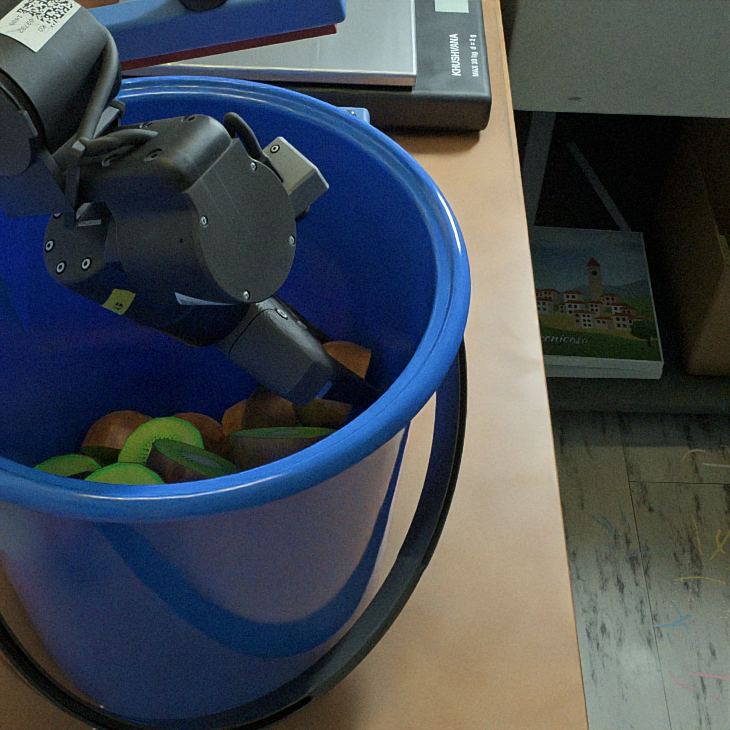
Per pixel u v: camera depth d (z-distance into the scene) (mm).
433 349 489
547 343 1823
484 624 703
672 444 1930
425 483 679
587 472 1885
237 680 607
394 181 569
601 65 1243
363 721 660
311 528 513
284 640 591
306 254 658
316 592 569
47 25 452
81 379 710
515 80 1258
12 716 654
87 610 544
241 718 578
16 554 533
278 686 635
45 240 511
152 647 564
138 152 445
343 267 644
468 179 969
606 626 1706
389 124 990
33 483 437
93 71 464
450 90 974
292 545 514
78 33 459
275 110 598
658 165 2179
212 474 595
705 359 1811
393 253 595
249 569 514
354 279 642
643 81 1258
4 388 648
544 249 1961
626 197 2116
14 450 673
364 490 528
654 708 1627
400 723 661
